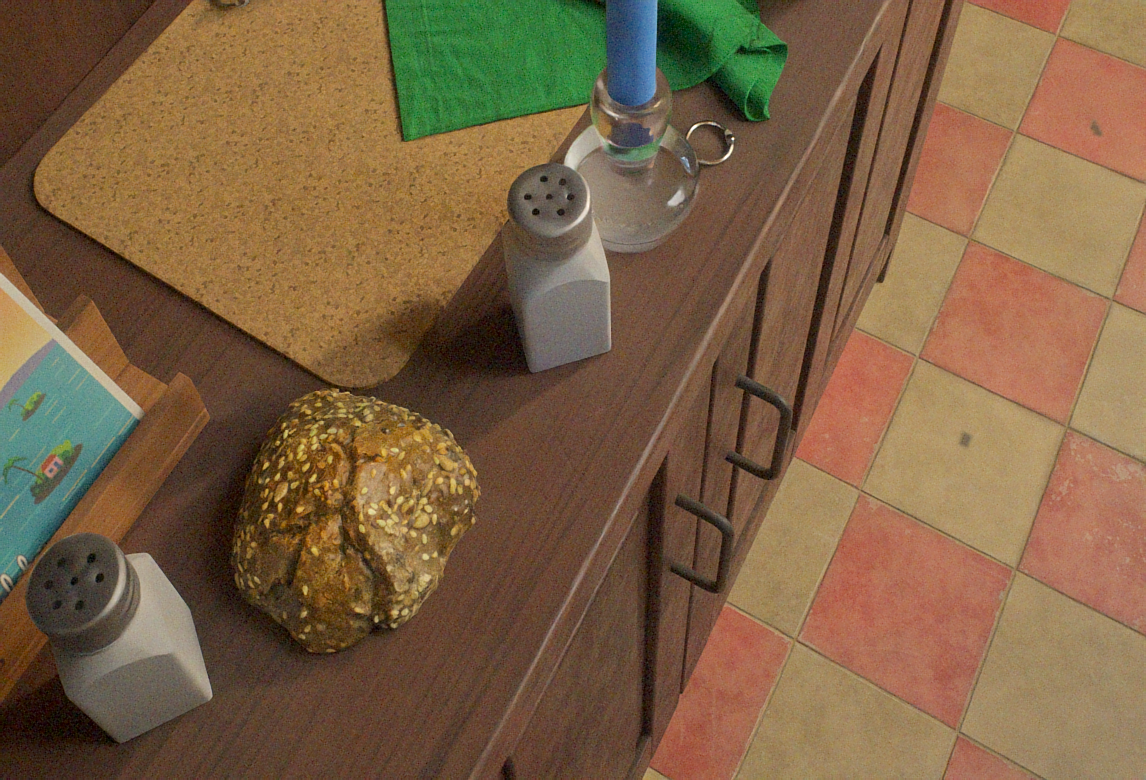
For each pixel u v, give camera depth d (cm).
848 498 145.8
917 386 153.0
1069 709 132.4
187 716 53.3
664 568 85.6
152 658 48.5
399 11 73.6
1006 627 137.2
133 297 64.6
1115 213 165.0
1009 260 161.8
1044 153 170.6
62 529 54.1
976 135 172.7
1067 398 151.3
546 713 69.1
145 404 60.1
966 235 164.2
